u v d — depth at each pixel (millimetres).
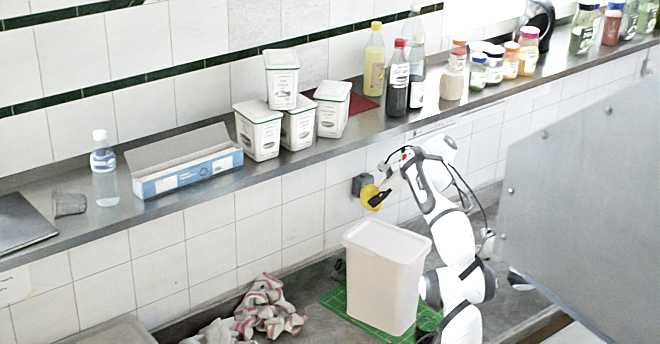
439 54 3295
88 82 2401
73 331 2729
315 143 2675
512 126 3816
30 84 2294
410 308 3056
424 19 3167
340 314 3165
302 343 3020
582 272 1318
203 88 2660
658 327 1233
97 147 2506
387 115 2872
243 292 3103
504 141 3825
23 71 2267
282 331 3074
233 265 3063
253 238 3071
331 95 2640
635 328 1267
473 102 3004
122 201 2334
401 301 2979
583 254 1306
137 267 2787
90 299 2719
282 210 3106
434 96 3022
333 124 2676
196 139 2476
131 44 2437
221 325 2904
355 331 3087
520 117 3827
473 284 2325
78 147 2466
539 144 1312
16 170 2372
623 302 1271
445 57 3324
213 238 2948
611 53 3456
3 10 2167
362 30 2989
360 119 2838
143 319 2897
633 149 1177
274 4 2700
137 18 2415
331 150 2647
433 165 2545
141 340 2701
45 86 2323
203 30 2572
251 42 2704
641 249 1216
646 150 1161
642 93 1140
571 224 1307
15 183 2381
